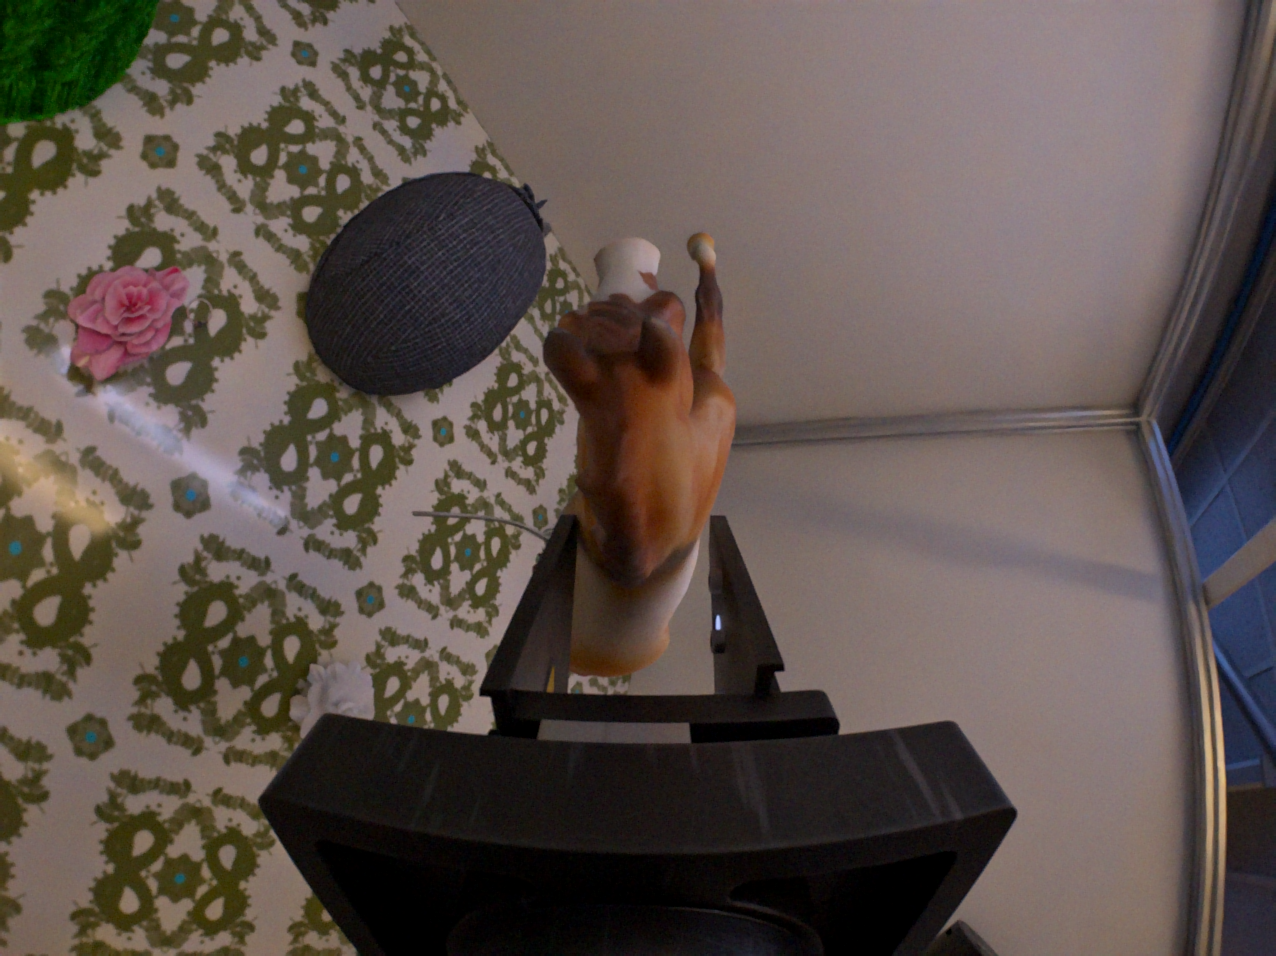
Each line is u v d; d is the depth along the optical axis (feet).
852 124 1.404
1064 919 1.149
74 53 0.397
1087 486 2.003
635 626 0.538
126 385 0.737
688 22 1.232
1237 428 3.141
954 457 2.432
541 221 1.321
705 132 1.570
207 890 0.723
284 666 1.044
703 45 1.292
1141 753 1.332
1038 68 1.006
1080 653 1.677
